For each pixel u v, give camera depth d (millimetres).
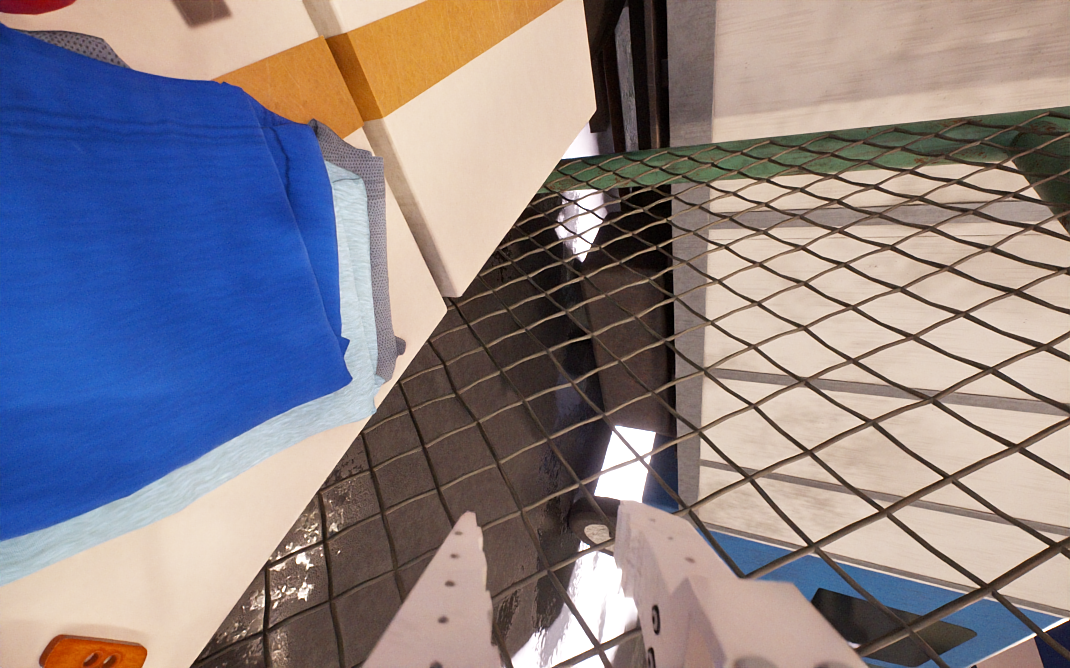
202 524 208
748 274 1039
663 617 83
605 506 2554
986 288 871
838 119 771
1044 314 865
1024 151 488
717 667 57
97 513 153
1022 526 245
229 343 188
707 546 101
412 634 69
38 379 135
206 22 192
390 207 301
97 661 173
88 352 145
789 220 504
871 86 725
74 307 142
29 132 134
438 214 349
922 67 687
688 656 69
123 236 154
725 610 63
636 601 107
